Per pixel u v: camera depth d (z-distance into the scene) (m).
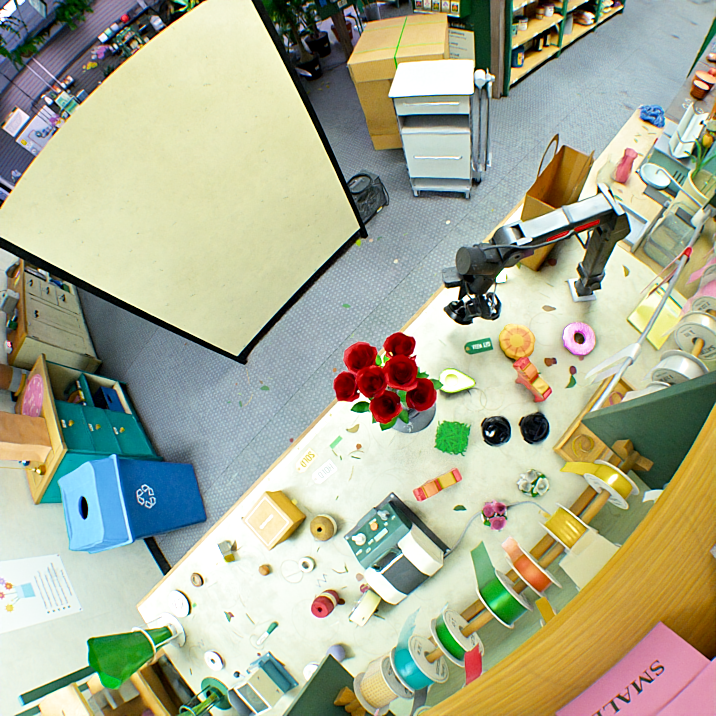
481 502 0.817
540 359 0.863
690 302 0.451
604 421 0.423
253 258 1.648
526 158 2.016
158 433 2.334
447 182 2.014
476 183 2.078
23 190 0.660
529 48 2.186
